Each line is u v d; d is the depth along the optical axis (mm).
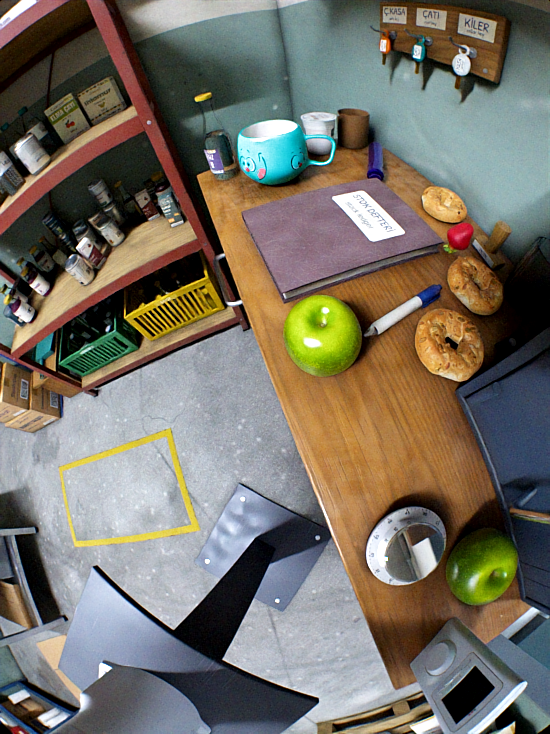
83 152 355
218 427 1143
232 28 363
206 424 1155
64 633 715
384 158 424
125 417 1221
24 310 688
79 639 169
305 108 636
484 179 267
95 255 730
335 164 425
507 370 156
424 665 117
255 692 142
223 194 424
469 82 164
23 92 247
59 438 1231
